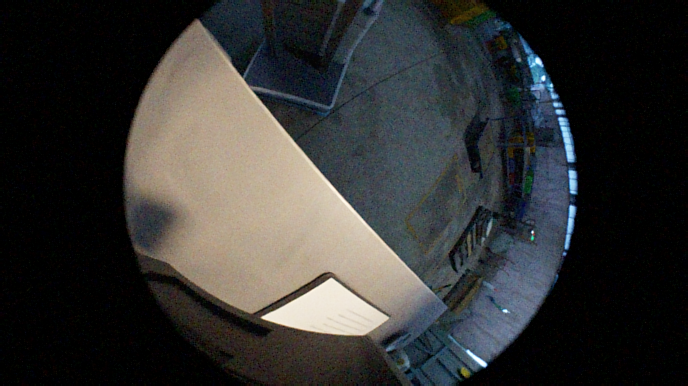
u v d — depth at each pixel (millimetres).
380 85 1035
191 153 76
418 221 1468
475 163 1845
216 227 94
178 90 56
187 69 54
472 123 1672
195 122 72
